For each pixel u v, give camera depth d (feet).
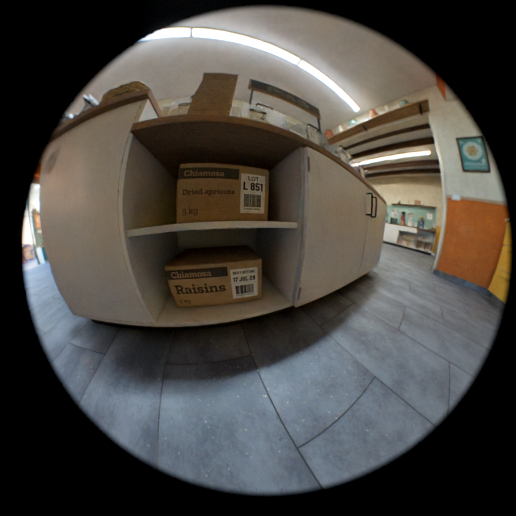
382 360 0.547
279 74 1.718
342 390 0.438
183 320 0.904
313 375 0.665
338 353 0.846
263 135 0.760
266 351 0.985
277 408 0.392
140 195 0.652
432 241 5.044
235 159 1.213
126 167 0.366
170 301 1.127
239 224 0.923
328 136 5.589
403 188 7.675
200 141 0.725
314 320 1.421
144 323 0.677
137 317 0.635
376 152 5.696
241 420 0.277
